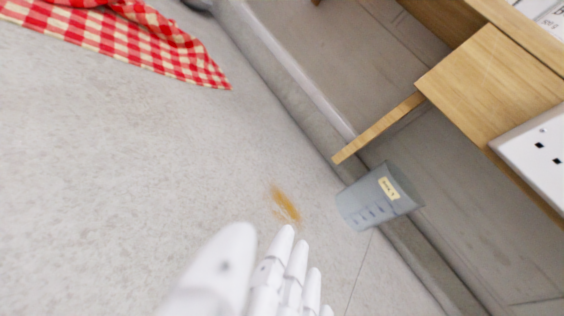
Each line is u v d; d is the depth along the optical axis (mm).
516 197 402
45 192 179
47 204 175
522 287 419
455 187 454
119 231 194
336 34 542
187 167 285
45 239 162
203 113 378
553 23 260
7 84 211
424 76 297
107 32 345
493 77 258
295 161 481
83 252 171
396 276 450
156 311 176
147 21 391
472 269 464
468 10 269
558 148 211
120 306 165
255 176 362
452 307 477
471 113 275
